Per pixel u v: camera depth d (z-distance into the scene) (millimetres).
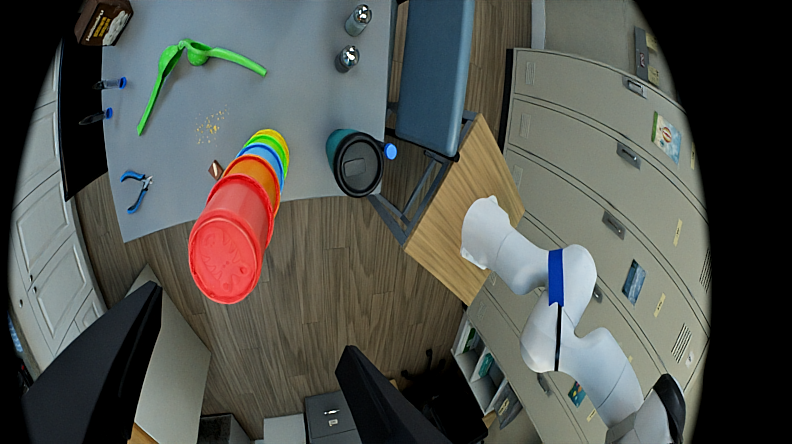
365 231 1397
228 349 1507
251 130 379
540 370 358
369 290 1618
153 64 216
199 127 333
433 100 432
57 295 360
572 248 317
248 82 331
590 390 240
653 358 290
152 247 981
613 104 366
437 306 1910
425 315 1916
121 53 148
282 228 1238
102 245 779
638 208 368
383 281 1616
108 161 245
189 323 1305
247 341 1524
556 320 325
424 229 573
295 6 281
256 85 340
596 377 226
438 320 2004
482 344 2152
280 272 1360
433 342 2140
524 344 388
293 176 453
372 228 1401
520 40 928
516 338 1335
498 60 1010
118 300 991
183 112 303
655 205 256
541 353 347
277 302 1451
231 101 336
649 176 262
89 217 645
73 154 141
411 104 506
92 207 638
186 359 1173
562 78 633
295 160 438
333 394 2034
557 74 656
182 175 362
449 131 411
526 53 813
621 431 140
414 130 516
